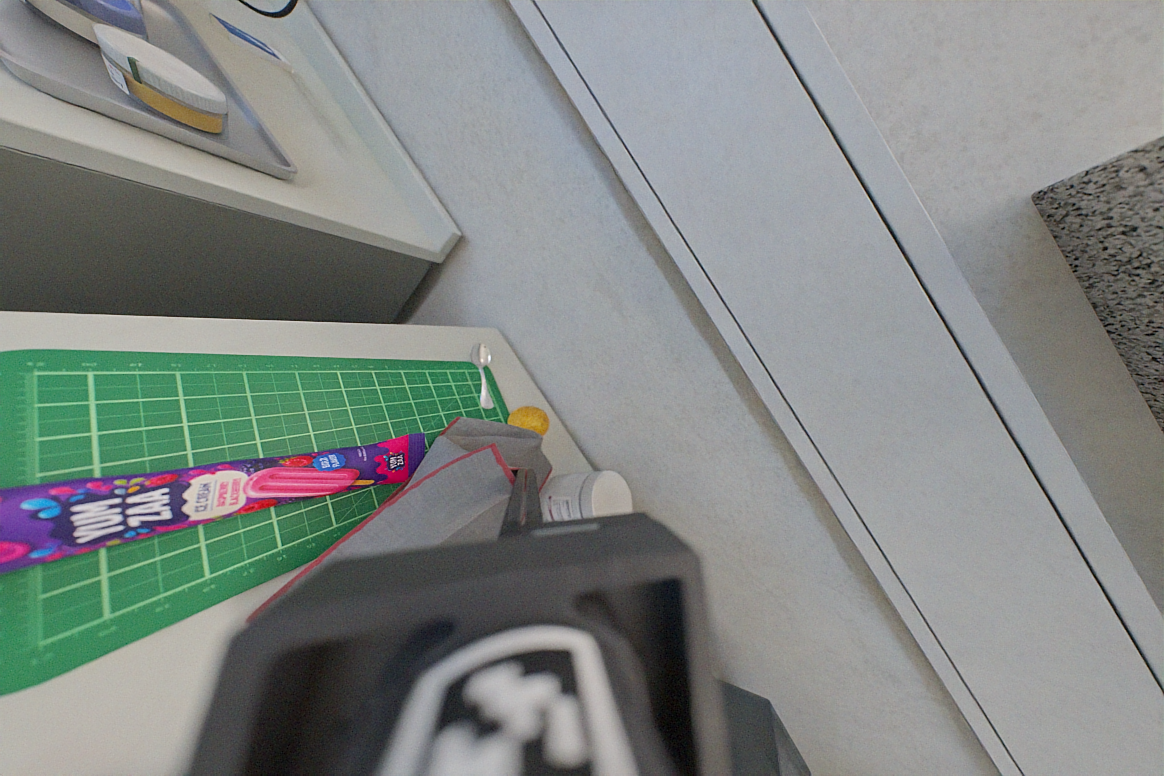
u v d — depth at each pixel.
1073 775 0.229
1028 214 0.162
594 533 0.070
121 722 0.104
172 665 0.116
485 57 0.290
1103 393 0.172
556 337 0.389
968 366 0.171
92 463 0.123
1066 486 0.169
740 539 0.359
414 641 0.051
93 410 0.129
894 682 0.324
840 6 0.168
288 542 0.155
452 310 0.492
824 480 0.240
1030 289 0.172
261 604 0.130
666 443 0.362
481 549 0.061
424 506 0.151
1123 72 0.134
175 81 0.196
